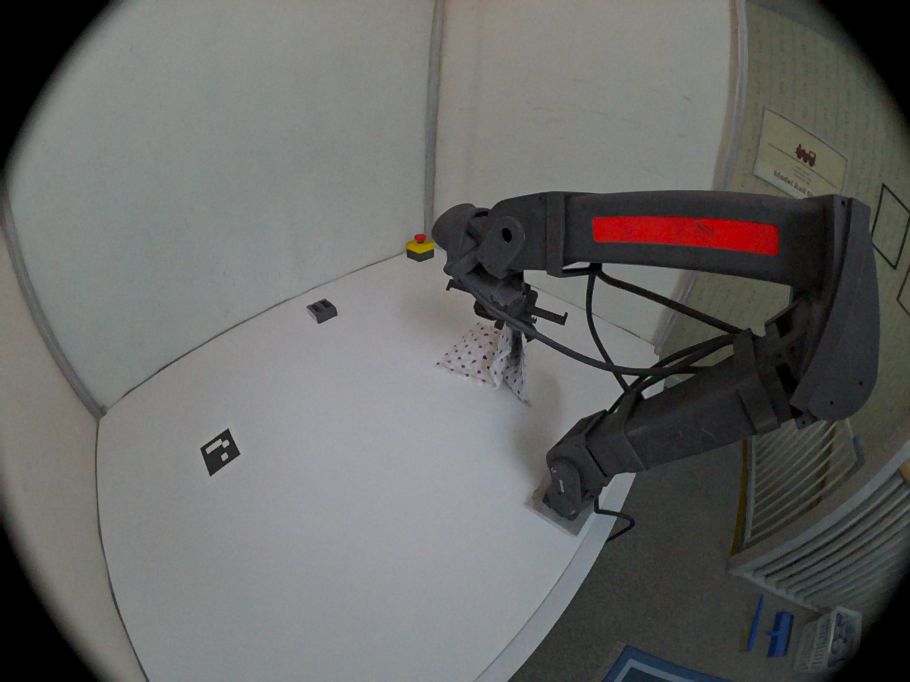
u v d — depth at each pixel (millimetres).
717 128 320
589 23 333
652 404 210
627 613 636
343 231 754
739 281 1017
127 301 333
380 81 558
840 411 59
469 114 676
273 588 220
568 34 382
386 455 400
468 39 521
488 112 636
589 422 299
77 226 153
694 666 360
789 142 484
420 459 401
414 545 302
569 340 648
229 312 582
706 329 1254
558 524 322
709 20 158
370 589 250
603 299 714
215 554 225
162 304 416
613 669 463
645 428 196
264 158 469
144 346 402
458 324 665
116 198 220
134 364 383
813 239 64
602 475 245
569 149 568
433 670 178
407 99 651
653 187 489
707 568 698
